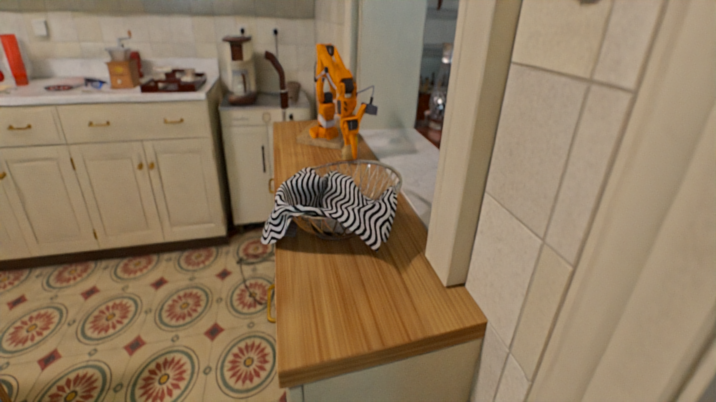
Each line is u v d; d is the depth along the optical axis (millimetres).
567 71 314
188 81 1818
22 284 1733
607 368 278
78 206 1730
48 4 1792
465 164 439
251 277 1908
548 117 341
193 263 1981
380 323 456
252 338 1553
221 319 1636
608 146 278
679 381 228
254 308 1711
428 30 2498
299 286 509
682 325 221
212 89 1907
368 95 1153
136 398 1272
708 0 188
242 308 1706
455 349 470
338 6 1387
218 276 1898
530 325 383
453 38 2580
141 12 1938
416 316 469
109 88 1694
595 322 280
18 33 1797
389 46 1108
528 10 358
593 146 292
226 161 2008
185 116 1717
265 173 2108
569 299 313
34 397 1235
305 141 1046
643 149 232
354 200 693
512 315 414
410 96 1200
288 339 425
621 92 265
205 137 1794
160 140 1728
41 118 1528
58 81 1795
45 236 1739
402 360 445
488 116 418
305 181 636
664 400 236
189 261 1994
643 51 245
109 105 1598
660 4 231
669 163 219
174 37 2037
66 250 1797
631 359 257
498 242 435
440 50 2569
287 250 584
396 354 435
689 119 206
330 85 992
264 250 2129
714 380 220
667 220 227
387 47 1108
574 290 307
